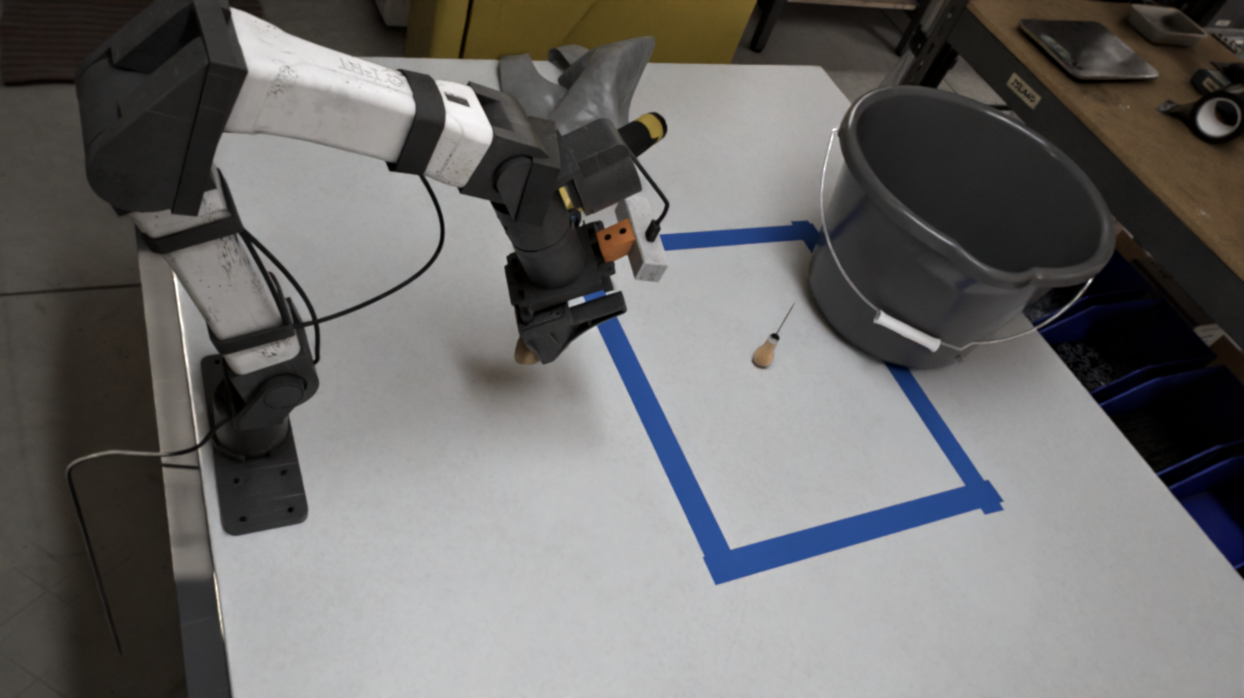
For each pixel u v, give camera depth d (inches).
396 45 104.15
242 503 32.24
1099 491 45.04
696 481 38.75
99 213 76.76
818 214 54.02
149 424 65.50
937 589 38.49
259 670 29.20
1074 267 39.71
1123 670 38.38
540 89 52.90
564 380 40.42
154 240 24.47
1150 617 40.66
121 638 55.85
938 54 73.26
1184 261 52.78
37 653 54.13
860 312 44.73
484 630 32.03
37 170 77.98
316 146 46.02
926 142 48.79
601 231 33.01
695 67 61.29
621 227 32.82
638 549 35.83
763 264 49.55
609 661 32.52
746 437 41.13
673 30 67.69
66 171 78.77
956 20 65.61
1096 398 61.64
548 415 38.92
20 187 76.31
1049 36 62.38
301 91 22.92
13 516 58.85
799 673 34.23
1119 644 39.21
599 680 31.97
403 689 30.00
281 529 32.44
